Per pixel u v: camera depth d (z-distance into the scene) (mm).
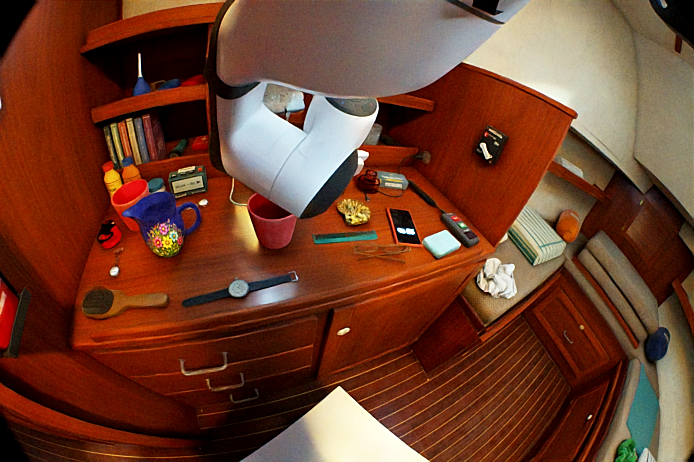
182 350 340
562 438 617
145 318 305
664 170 548
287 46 71
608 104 616
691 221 462
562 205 1482
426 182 889
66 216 251
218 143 221
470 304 848
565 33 449
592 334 954
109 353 252
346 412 367
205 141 672
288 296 425
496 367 1175
